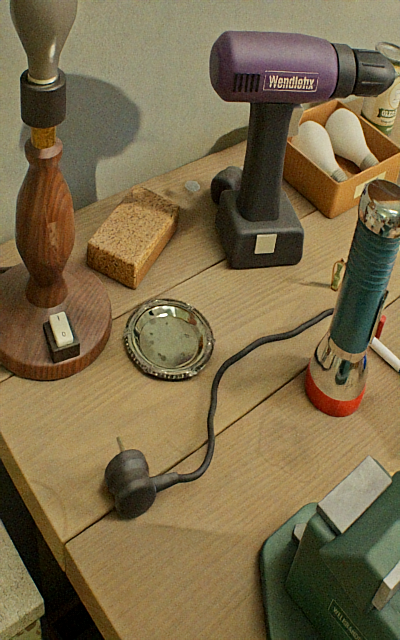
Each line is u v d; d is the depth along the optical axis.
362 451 0.602
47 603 1.192
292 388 0.641
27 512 0.870
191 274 0.727
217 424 0.600
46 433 0.564
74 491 0.532
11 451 0.547
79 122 0.716
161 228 0.722
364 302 0.561
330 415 0.624
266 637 0.475
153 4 0.704
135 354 0.631
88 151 0.746
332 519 0.432
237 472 0.569
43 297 0.608
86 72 0.688
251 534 0.531
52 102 0.503
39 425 0.568
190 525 0.529
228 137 0.908
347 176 0.903
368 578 0.385
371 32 1.023
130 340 0.641
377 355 0.688
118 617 0.469
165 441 0.579
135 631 0.464
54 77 0.503
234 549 0.520
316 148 0.850
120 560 0.499
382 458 0.600
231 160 0.888
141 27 0.709
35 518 0.546
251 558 0.517
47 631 1.083
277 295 0.725
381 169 0.864
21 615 0.537
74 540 0.504
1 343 0.598
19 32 0.467
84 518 0.518
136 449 0.527
